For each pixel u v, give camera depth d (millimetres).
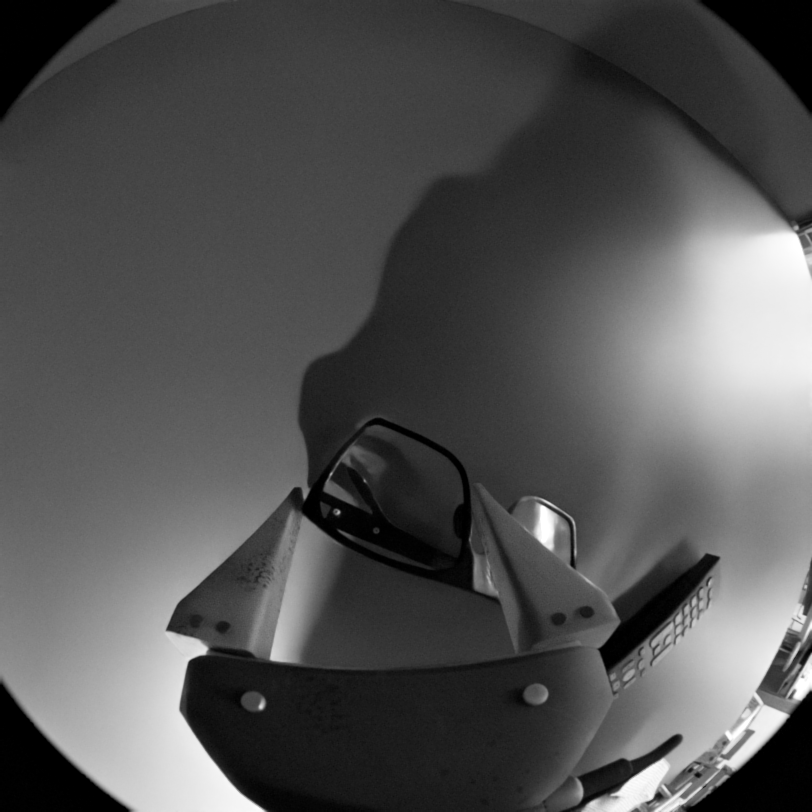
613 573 190
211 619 77
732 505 221
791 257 323
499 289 187
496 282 187
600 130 221
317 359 167
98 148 143
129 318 150
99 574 134
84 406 141
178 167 158
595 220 206
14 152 110
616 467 194
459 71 200
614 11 158
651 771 178
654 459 201
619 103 237
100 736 101
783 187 289
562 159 206
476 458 178
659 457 202
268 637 85
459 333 181
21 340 129
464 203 187
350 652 159
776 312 269
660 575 199
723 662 225
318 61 179
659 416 203
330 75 180
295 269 168
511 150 198
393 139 183
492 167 194
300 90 175
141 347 151
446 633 169
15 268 126
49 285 136
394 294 176
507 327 186
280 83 173
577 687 55
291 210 169
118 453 144
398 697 57
